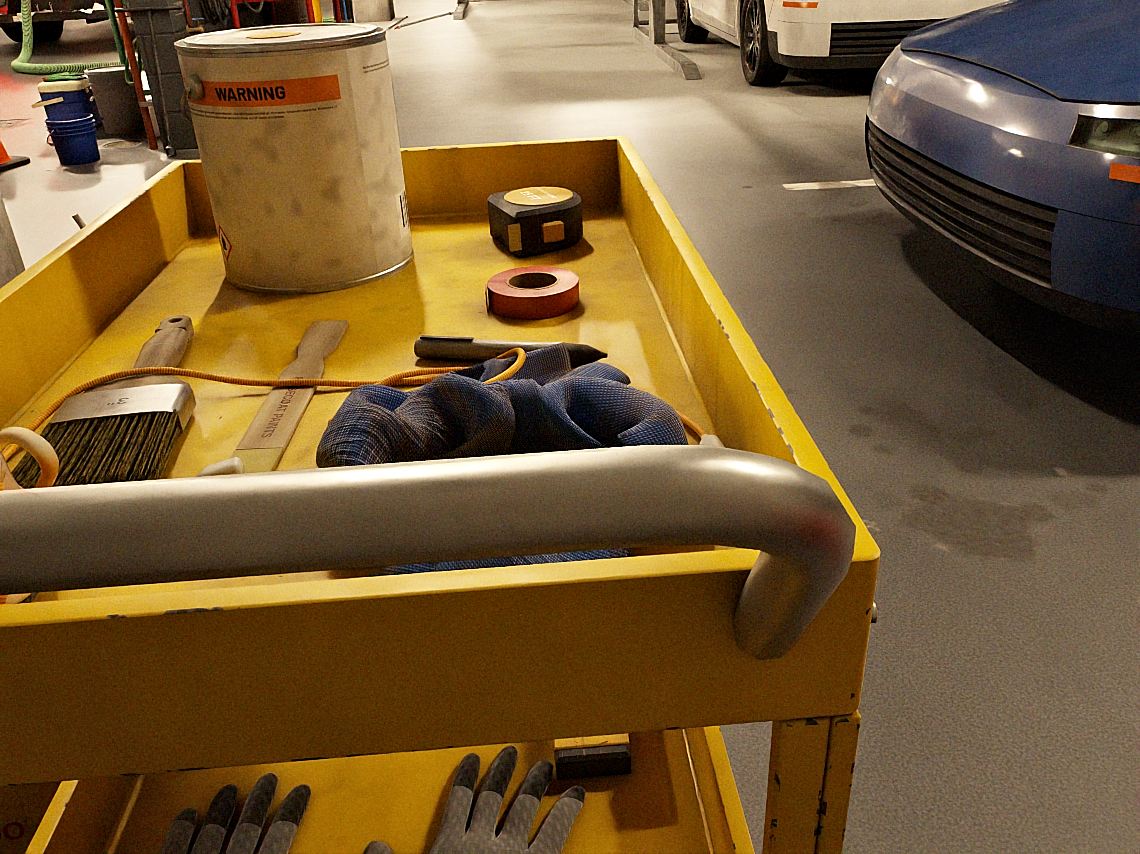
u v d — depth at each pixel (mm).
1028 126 2156
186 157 5182
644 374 624
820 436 2159
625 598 326
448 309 745
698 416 569
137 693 329
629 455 226
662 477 222
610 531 222
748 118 5525
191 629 318
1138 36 2237
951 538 1790
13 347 608
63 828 629
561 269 762
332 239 776
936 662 1501
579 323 708
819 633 339
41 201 4427
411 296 774
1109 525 1809
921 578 1689
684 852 662
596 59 8121
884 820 1245
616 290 767
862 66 5802
